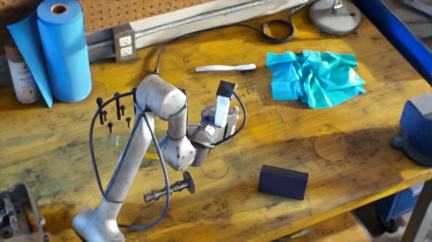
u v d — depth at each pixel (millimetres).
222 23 2238
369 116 1994
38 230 1635
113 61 2098
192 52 2143
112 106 1971
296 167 1852
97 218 1528
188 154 1609
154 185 1789
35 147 1856
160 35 2156
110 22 2006
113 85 2029
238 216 1736
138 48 2153
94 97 1992
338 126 1961
